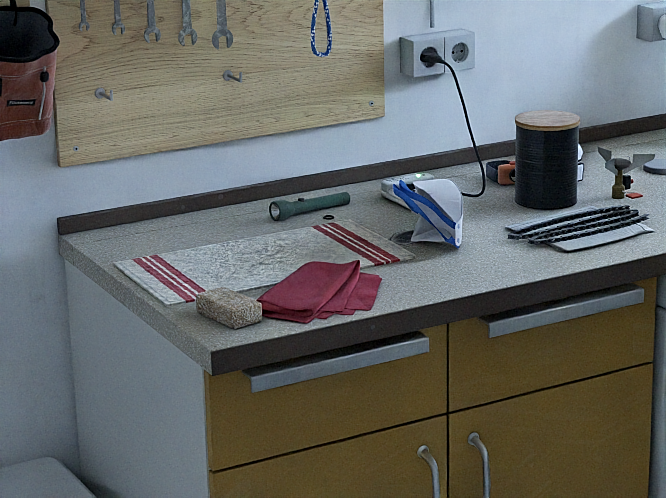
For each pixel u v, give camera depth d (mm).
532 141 3018
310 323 2543
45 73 2705
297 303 2587
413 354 2609
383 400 2648
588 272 2742
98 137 2952
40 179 2939
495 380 2744
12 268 2958
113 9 2902
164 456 2700
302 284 2647
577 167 3063
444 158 3310
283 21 3063
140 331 2700
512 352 2745
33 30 2789
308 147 3176
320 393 2587
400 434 2681
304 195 3163
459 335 2685
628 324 2848
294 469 2602
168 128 3011
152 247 2896
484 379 2733
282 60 3083
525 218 3003
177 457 2649
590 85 3453
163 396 2658
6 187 2913
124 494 2907
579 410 2848
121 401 2838
